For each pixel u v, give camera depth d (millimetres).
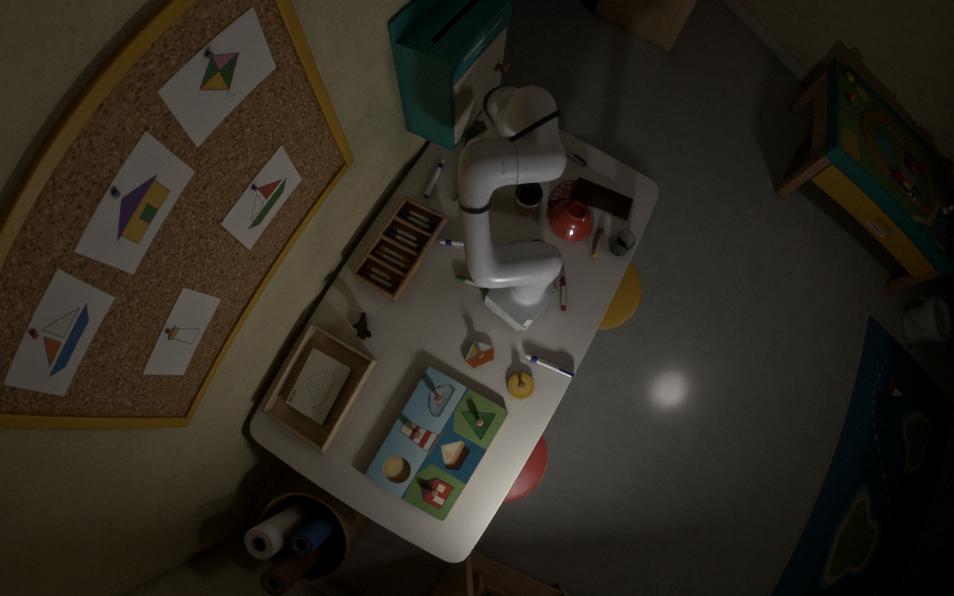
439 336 1004
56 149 244
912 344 1562
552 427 1476
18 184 227
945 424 1454
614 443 1465
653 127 1757
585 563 1367
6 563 291
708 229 1653
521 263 749
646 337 1550
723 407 1495
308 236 831
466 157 637
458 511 919
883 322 1585
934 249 1181
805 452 1450
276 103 513
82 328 371
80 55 226
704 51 1899
